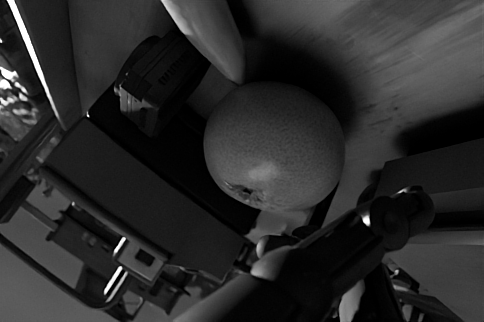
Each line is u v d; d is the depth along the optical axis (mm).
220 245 307
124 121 274
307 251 55
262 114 162
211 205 309
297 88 177
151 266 538
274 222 510
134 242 264
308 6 148
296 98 166
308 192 179
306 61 182
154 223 274
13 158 549
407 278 287
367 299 56
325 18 149
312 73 188
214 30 155
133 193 268
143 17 225
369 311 53
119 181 263
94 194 249
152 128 221
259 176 173
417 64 140
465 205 123
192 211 297
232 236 316
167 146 294
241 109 169
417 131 177
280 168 165
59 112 472
